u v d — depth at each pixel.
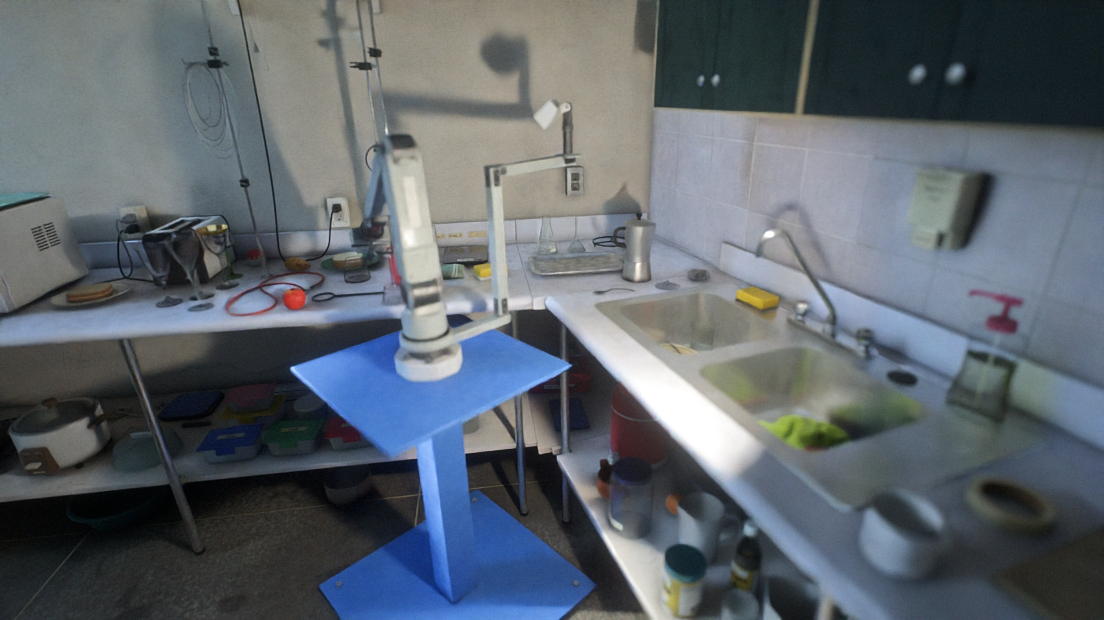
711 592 1.374
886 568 0.728
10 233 1.685
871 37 0.927
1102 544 0.762
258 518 2.099
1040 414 1.045
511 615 1.675
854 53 0.961
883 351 1.322
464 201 2.221
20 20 1.799
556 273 1.872
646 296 1.685
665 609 1.329
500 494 2.191
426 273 1.349
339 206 2.103
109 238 2.088
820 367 1.337
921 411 1.102
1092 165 0.930
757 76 1.188
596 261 2.030
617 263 1.976
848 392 1.266
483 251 2.138
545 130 2.160
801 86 1.081
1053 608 0.673
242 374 2.369
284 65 1.952
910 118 0.885
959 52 0.802
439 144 2.125
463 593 1.738
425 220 1.318
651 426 1.725
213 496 2.219
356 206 2.170
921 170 1.132
